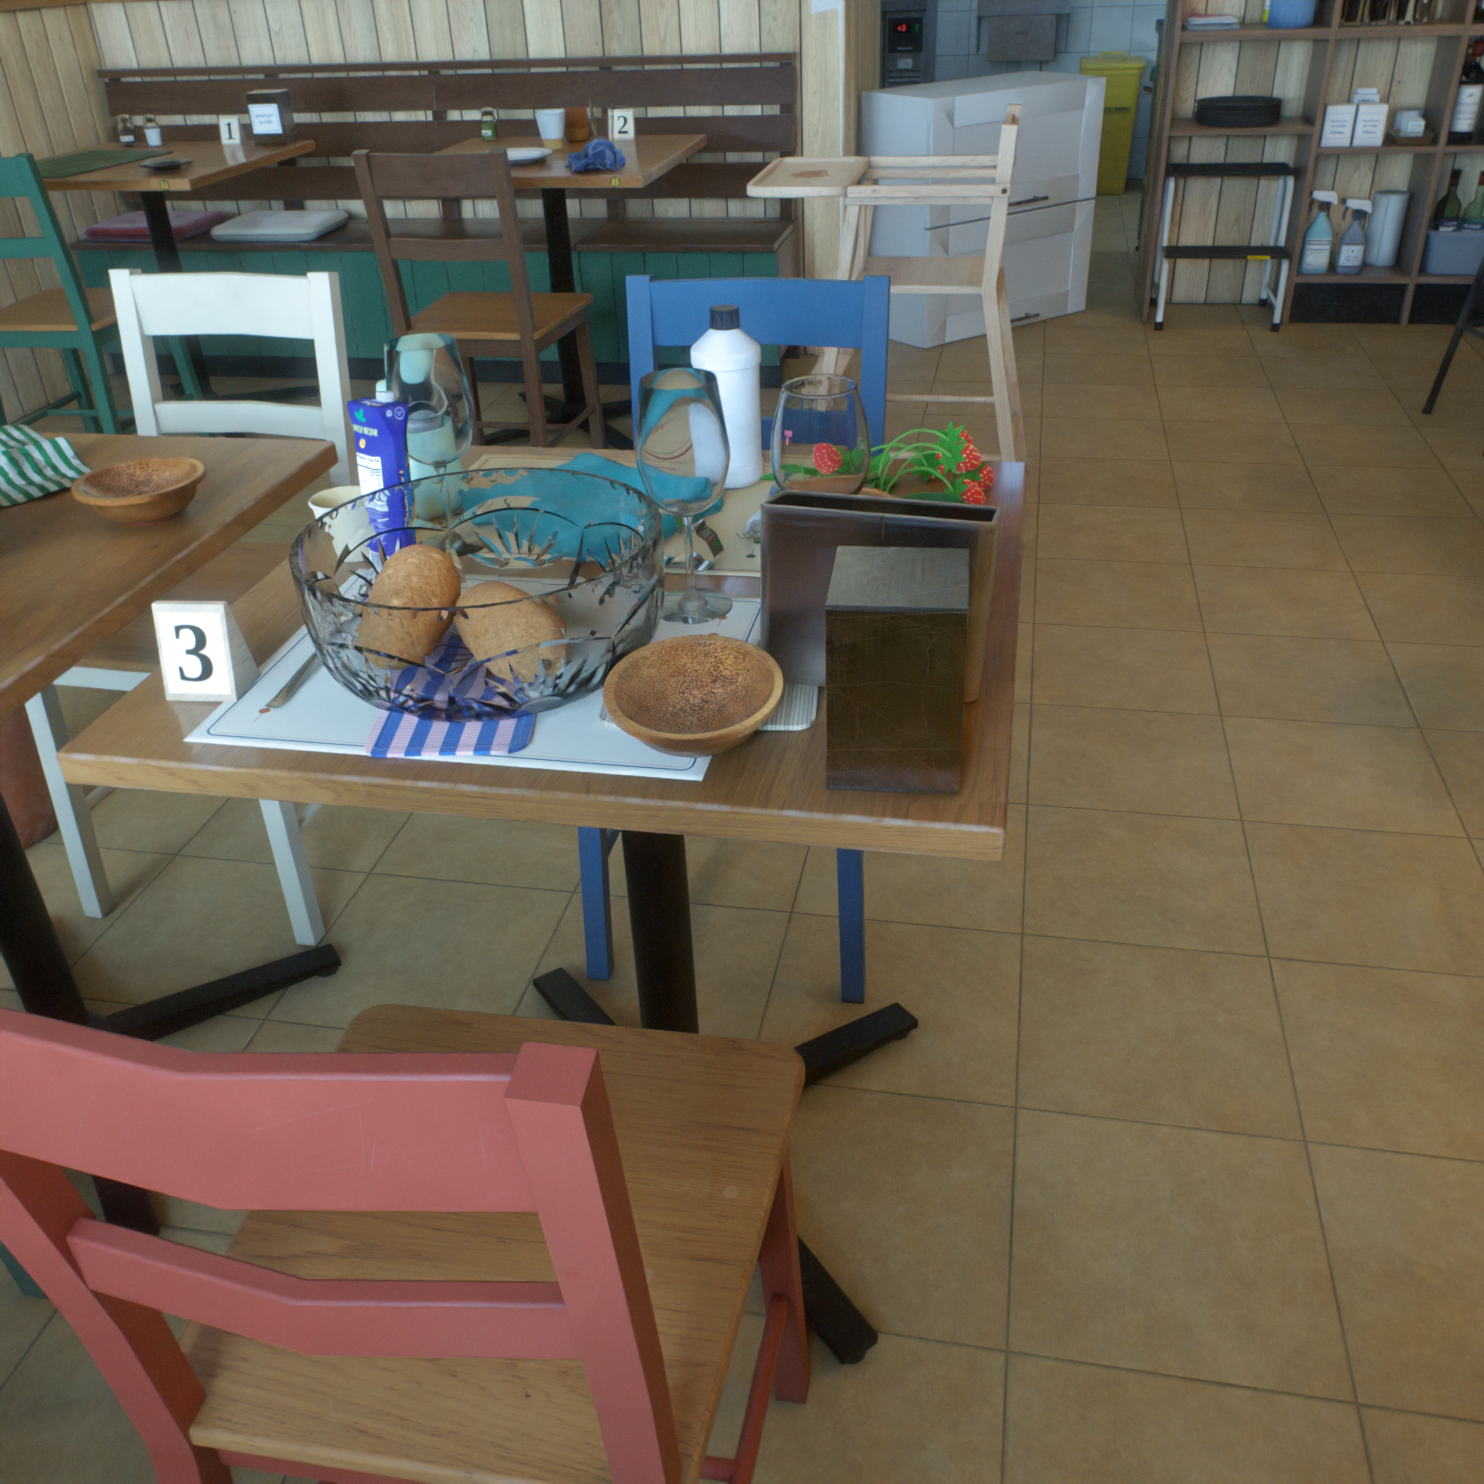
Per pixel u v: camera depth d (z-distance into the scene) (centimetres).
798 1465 128.0
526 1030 114.2
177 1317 144.3
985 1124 163.1
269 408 199.1
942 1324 140.2
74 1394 137.1
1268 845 208.9
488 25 418.6
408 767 97.0
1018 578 120.6
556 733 100.2
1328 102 450.5
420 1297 67.8
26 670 112.9
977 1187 155.1
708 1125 104.5
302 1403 85.8
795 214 430.2
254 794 98.8
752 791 92.7
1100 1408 131.7
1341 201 445.4
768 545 99.0
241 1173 59.4
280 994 187.9
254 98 387.2
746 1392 134.5
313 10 426.2
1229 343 445.7
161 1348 81.2
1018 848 210.7
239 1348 89.4
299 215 442.8
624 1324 65.7
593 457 145.4
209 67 435.7
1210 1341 137.4
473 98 426.2
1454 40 417.2
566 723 101.5
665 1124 104.7
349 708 104.7
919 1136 161.9
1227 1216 150.4
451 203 442.7
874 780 91.6
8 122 409.4
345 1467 83.4
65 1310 76.4
